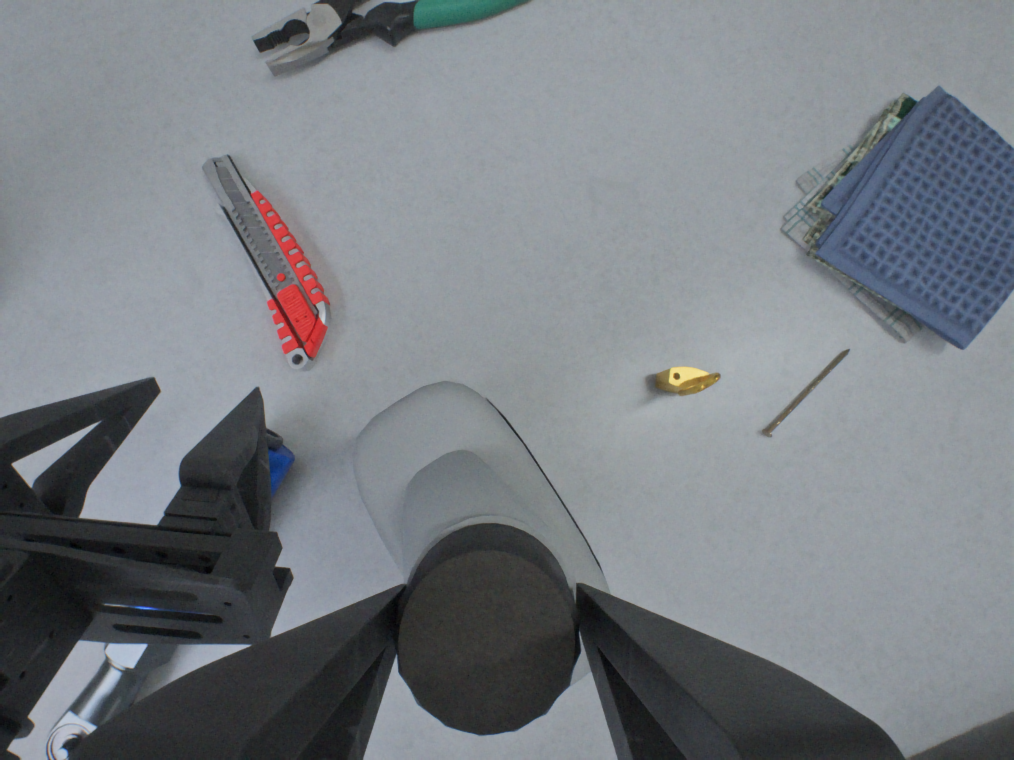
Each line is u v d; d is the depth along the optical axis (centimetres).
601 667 11.3
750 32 37.6
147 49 37.2
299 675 7.9
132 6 37.5
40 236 35.7
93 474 23.5
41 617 16.1
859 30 37.7
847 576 33.7
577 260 35.8
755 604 33.5
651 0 37.8
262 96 36.9
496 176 36.4
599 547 33.8
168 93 36.9
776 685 7.5
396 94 36.9
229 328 35.1
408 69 37.2
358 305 35.3
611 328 35.3
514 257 35.8
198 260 35.6
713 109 37.0
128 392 24.7
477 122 36.8
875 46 37.5
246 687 7.4
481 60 37.3
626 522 33.9
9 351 34.9
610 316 35.4
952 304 33.3
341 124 36.7
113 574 16.0
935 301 33.4
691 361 35.1
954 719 32.8
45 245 35.7
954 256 33.5
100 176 36.2
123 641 19.4
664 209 36.2
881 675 33.0
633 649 9.4
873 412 34.8
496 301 35.4
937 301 33.4
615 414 34.7
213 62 37.1
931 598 33.6
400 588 12.8
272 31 35.5
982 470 34.4
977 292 33.1
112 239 35.7
